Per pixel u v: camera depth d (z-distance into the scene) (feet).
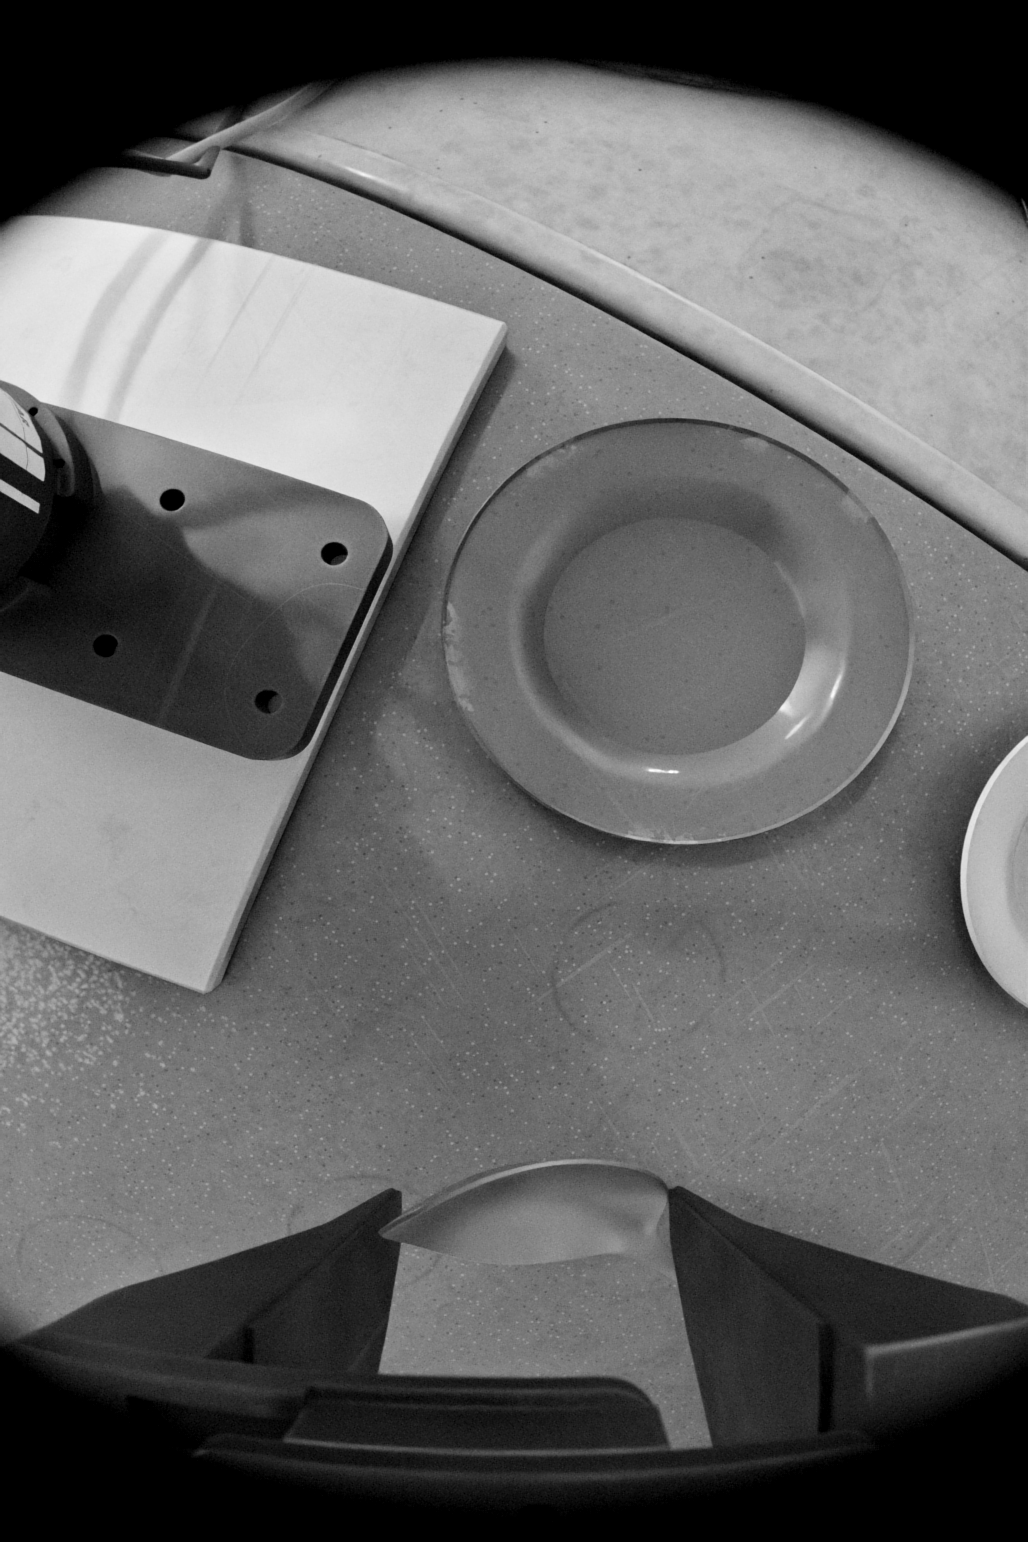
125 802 0.545
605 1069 0.610
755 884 0.612
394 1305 0.608
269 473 0.510
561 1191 0.430
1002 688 0.619
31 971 0.576
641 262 0.597
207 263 0.530
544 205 0.589
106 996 0.581
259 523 0.512
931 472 0.608
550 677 0.575
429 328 0.545
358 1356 0.308
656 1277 0.622
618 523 0.572
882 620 0.564
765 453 0.552
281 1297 0.241
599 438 0.543
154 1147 0.589
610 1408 0.169
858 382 0.613
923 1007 0.626
